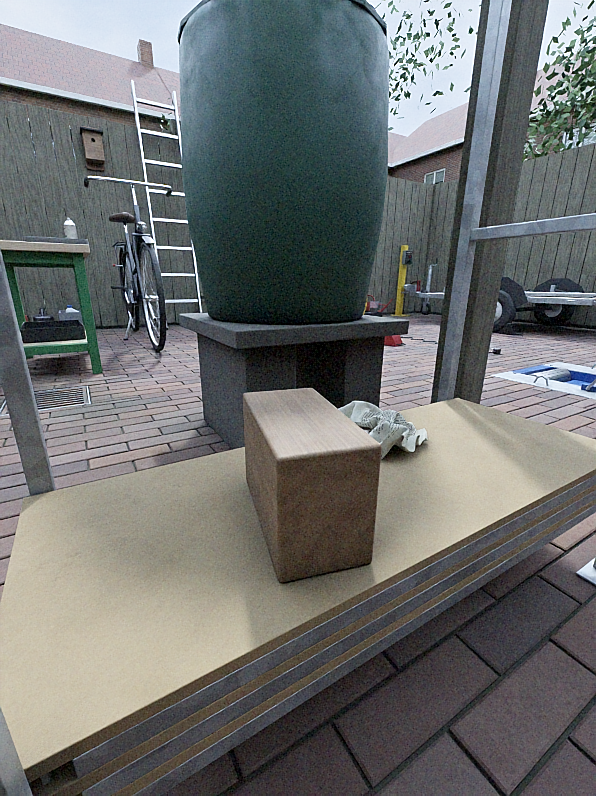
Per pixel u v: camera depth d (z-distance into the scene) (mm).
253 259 824
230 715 265
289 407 384
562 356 2418
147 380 1774
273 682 279
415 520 399
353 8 710
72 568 329
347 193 797
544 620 524
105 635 267
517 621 522
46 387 1646
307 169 750
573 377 2034
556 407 1424
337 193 786
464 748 383
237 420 965
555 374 1960
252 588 309
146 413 1332
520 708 414
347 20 707
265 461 322
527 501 435
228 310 913
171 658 251
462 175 821
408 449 555
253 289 855
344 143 759
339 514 306
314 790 346
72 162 3157
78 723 214
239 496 441
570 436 620
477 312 856
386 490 456
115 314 3640
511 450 567
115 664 247
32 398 420
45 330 1848
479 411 738
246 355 852
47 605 292
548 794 345
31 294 3260
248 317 891
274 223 784
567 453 558
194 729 250
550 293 3501
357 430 326
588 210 3777
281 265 822
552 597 562
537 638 497
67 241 1704
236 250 829
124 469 935
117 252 3504
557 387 1692
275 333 819
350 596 302
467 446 580
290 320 878
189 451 1035
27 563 335
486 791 347
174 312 3919
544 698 425
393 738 387
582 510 531
